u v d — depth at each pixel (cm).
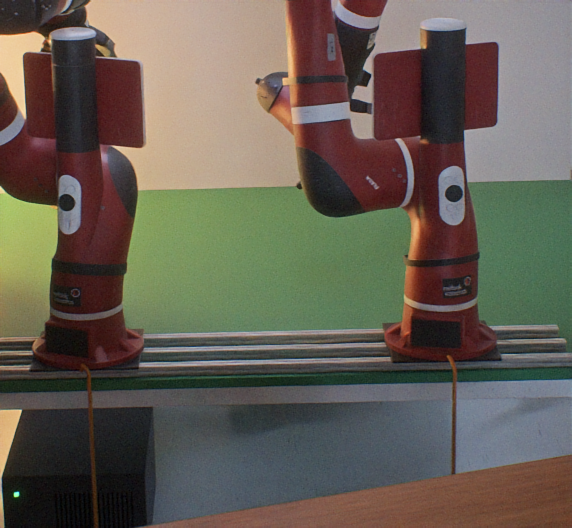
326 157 291.1
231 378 296.0
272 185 421.3
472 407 420.3
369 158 293.4
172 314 329.2
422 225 296.3
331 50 291.1
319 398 298.0
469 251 296.0
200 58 412.7
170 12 409.6
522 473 162.8
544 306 328.2
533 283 342.1
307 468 387.6
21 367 298.0
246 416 418.4
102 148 301.2
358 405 423.5
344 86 293.3
